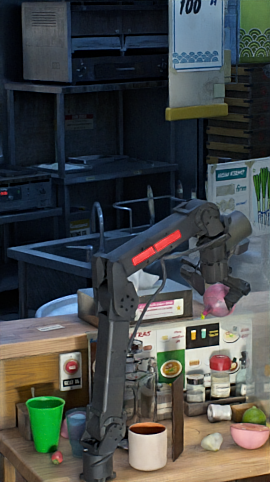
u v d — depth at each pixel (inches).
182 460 101.10
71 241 214.87
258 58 164.93
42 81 308.67
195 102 160.17
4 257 309.85
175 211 98.39
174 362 114.55
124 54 309.14
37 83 301.19
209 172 158.19
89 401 111.64
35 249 209.81
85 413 107.53
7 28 303.15
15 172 286.14
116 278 93.51
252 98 294.94
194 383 112.28
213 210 97.53
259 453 102.52
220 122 303.04
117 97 328.16
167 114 157.23
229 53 167.69
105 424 95.70
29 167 311.49
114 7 295.05
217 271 100.55
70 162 317.13
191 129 311.90
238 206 162.30
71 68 289.22
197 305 120.33
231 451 103.03
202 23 158.86
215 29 160.60
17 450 103.68
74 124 320.83
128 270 94.73
